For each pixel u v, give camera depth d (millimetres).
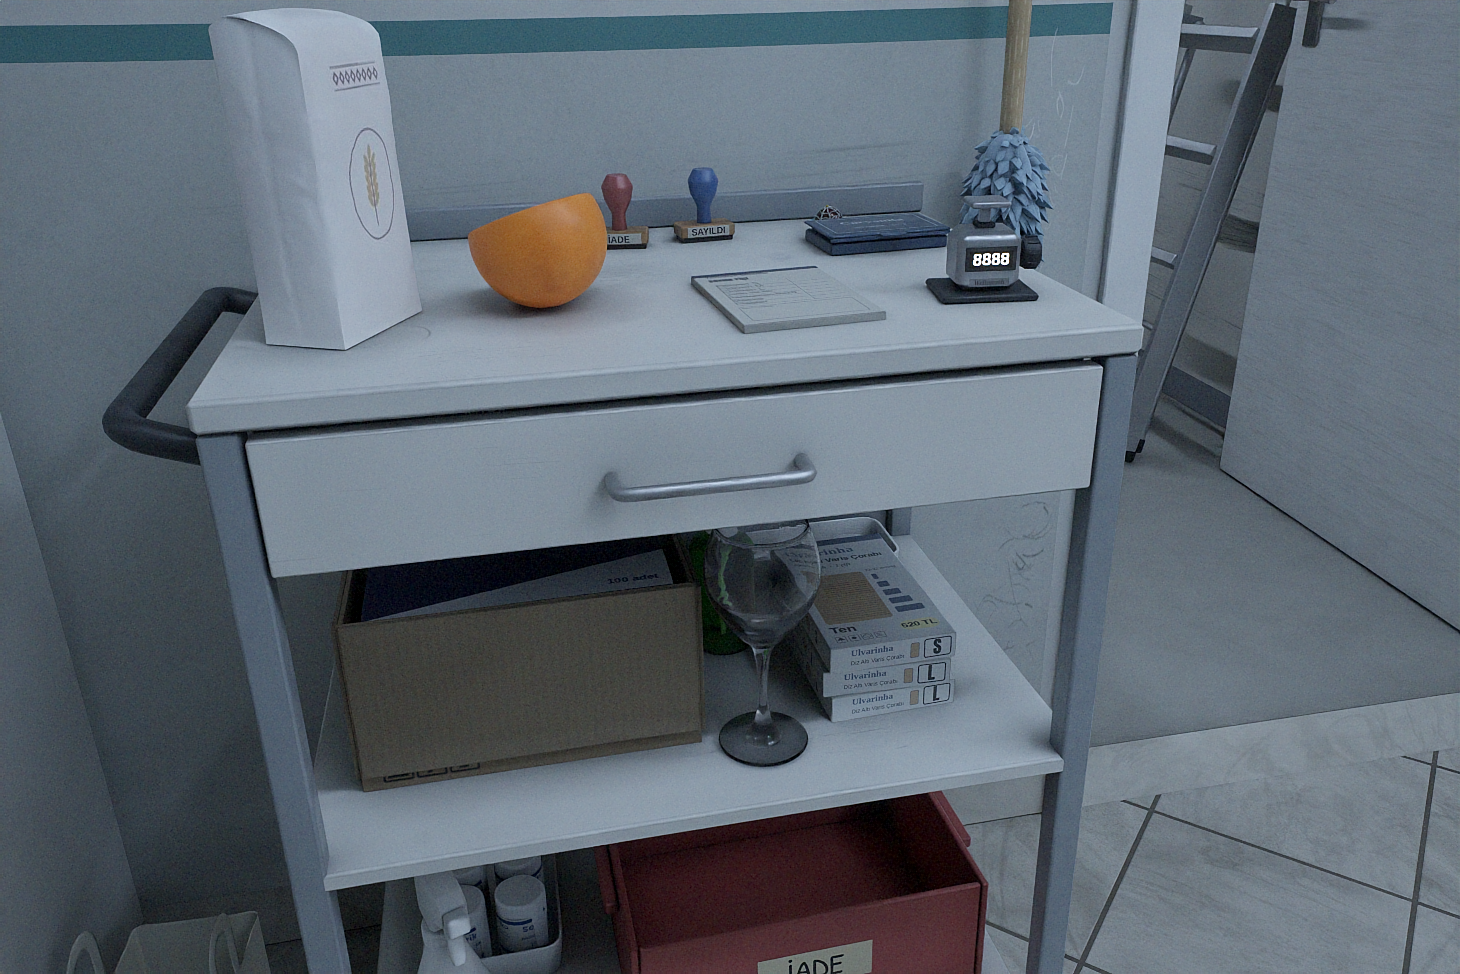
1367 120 2143
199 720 1291
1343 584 2203
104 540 1191
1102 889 1486
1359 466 2238
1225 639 2030
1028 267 869
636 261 997
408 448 716
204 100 1057
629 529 770
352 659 858
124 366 1130
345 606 886
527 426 727
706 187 1045
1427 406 2057
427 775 915
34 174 1051
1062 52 1210
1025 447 811
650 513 769
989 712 992
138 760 1294
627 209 1114
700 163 1173
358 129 747
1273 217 2429
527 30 1091
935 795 1211
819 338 777
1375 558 2218
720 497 775
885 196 1164
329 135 722
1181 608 2129
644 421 743
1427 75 1998
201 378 1150
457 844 852
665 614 900
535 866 1198
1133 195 1275
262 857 1376
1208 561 2295
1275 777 1685
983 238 844
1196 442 2868
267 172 725
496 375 716
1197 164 2958
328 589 1264
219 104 1061
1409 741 1760
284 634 763
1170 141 2654
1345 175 2210
